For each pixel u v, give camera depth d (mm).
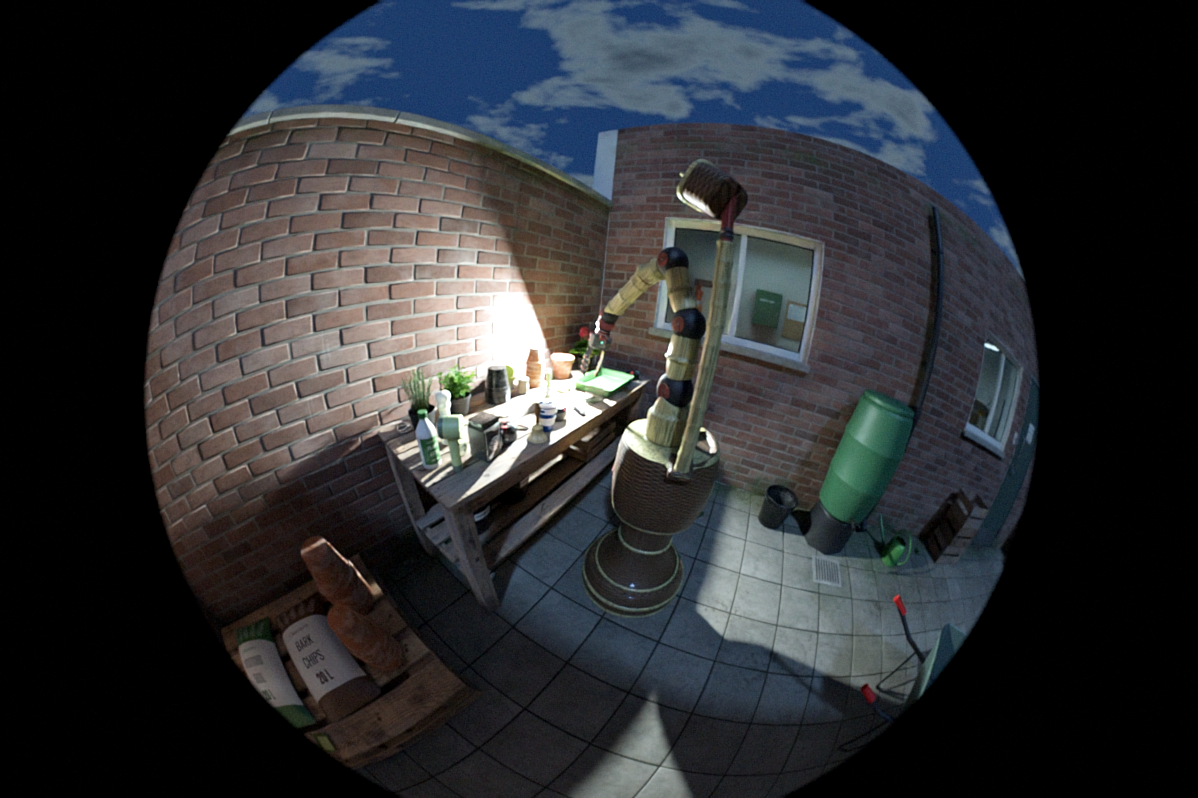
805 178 1136
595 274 2108
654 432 921
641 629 997
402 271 882
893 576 833
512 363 1615
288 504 572
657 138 1572
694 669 758
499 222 1205
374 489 974
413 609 890
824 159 971
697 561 1403
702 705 564
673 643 909
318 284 590
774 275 2905
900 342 1082
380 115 427
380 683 345
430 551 1212
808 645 700
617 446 2022
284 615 298
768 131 1109
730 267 572
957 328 659
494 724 456
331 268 617
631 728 497
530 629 957
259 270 349
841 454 1287
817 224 1230
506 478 927
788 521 1659
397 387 1017
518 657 805
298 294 531
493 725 450
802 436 1696
